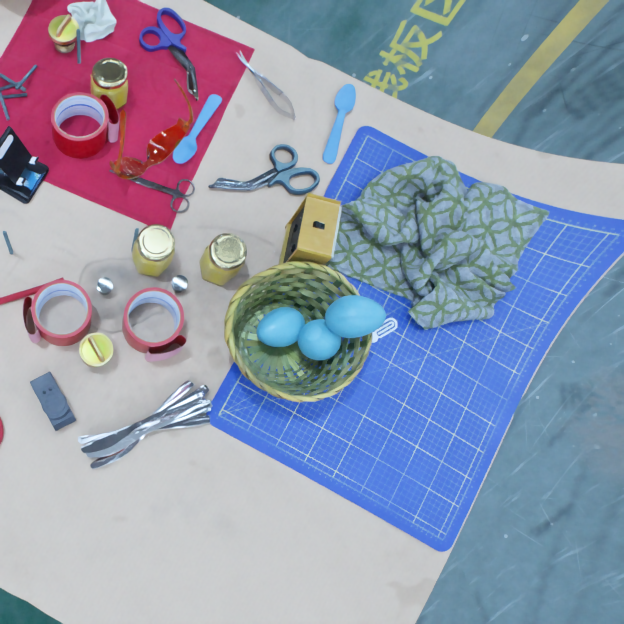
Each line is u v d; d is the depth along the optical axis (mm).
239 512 813
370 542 810
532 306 837
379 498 812
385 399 824
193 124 863
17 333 835
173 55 866
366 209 808
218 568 806
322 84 872
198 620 800
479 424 821
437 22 1703
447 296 788
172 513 813
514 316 836
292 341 785
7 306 839
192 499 815
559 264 843
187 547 809
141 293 790
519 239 842
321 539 810
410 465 816
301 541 810
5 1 884
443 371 828
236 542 810
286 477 818
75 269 844
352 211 804
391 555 808
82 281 842
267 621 800
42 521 812
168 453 820
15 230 849
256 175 857
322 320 760
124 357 832
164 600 802
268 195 854
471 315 807
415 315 806
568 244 845
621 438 1595
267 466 819
